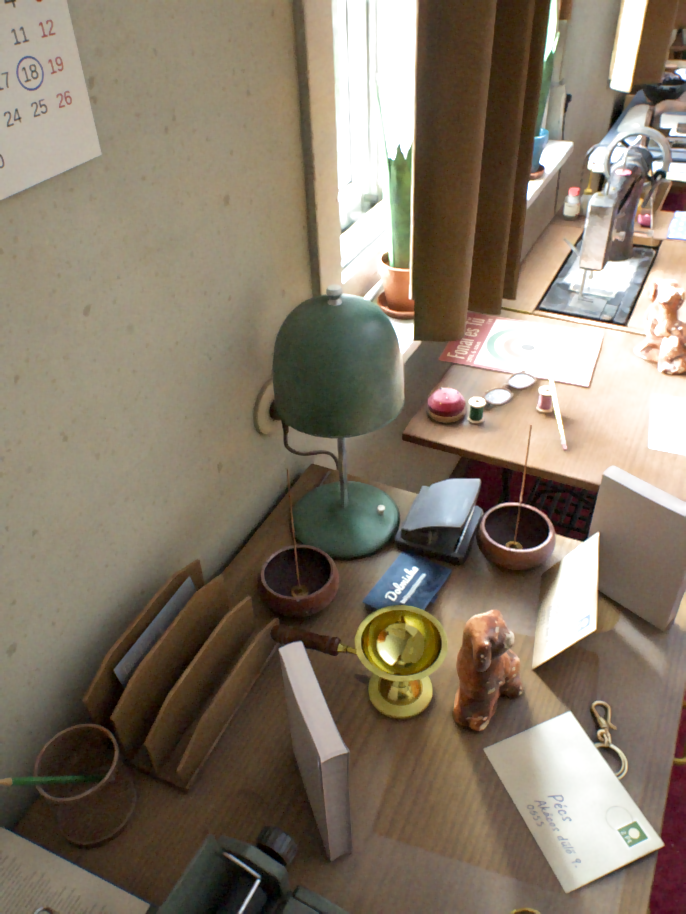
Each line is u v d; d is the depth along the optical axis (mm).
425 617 893
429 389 1847
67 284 712
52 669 835
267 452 1162
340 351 898
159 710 890
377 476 1662
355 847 786
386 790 832
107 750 825
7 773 813
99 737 811
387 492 1211
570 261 1803
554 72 2150
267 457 1167
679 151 2047
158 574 976
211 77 822
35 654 804
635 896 743
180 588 921
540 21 910
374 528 1120
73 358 743
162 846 794
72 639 853
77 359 748
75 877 755
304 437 1269
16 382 687
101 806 764
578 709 900
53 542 784
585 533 2010
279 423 1155
